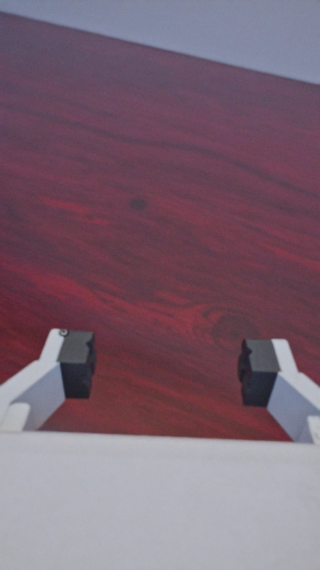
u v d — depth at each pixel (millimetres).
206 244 325
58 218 334
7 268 294
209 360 254
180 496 81
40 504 78
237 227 341
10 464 84
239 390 242
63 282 289
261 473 85
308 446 92
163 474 84
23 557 71
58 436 91
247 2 515
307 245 332
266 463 87
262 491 82
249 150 425
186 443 91
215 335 267
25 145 403
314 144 442
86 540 73
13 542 73
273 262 316
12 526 75
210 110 479
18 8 647
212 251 320
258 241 331
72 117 447
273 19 517
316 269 314
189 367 250
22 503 78
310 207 366
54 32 616
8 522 75
